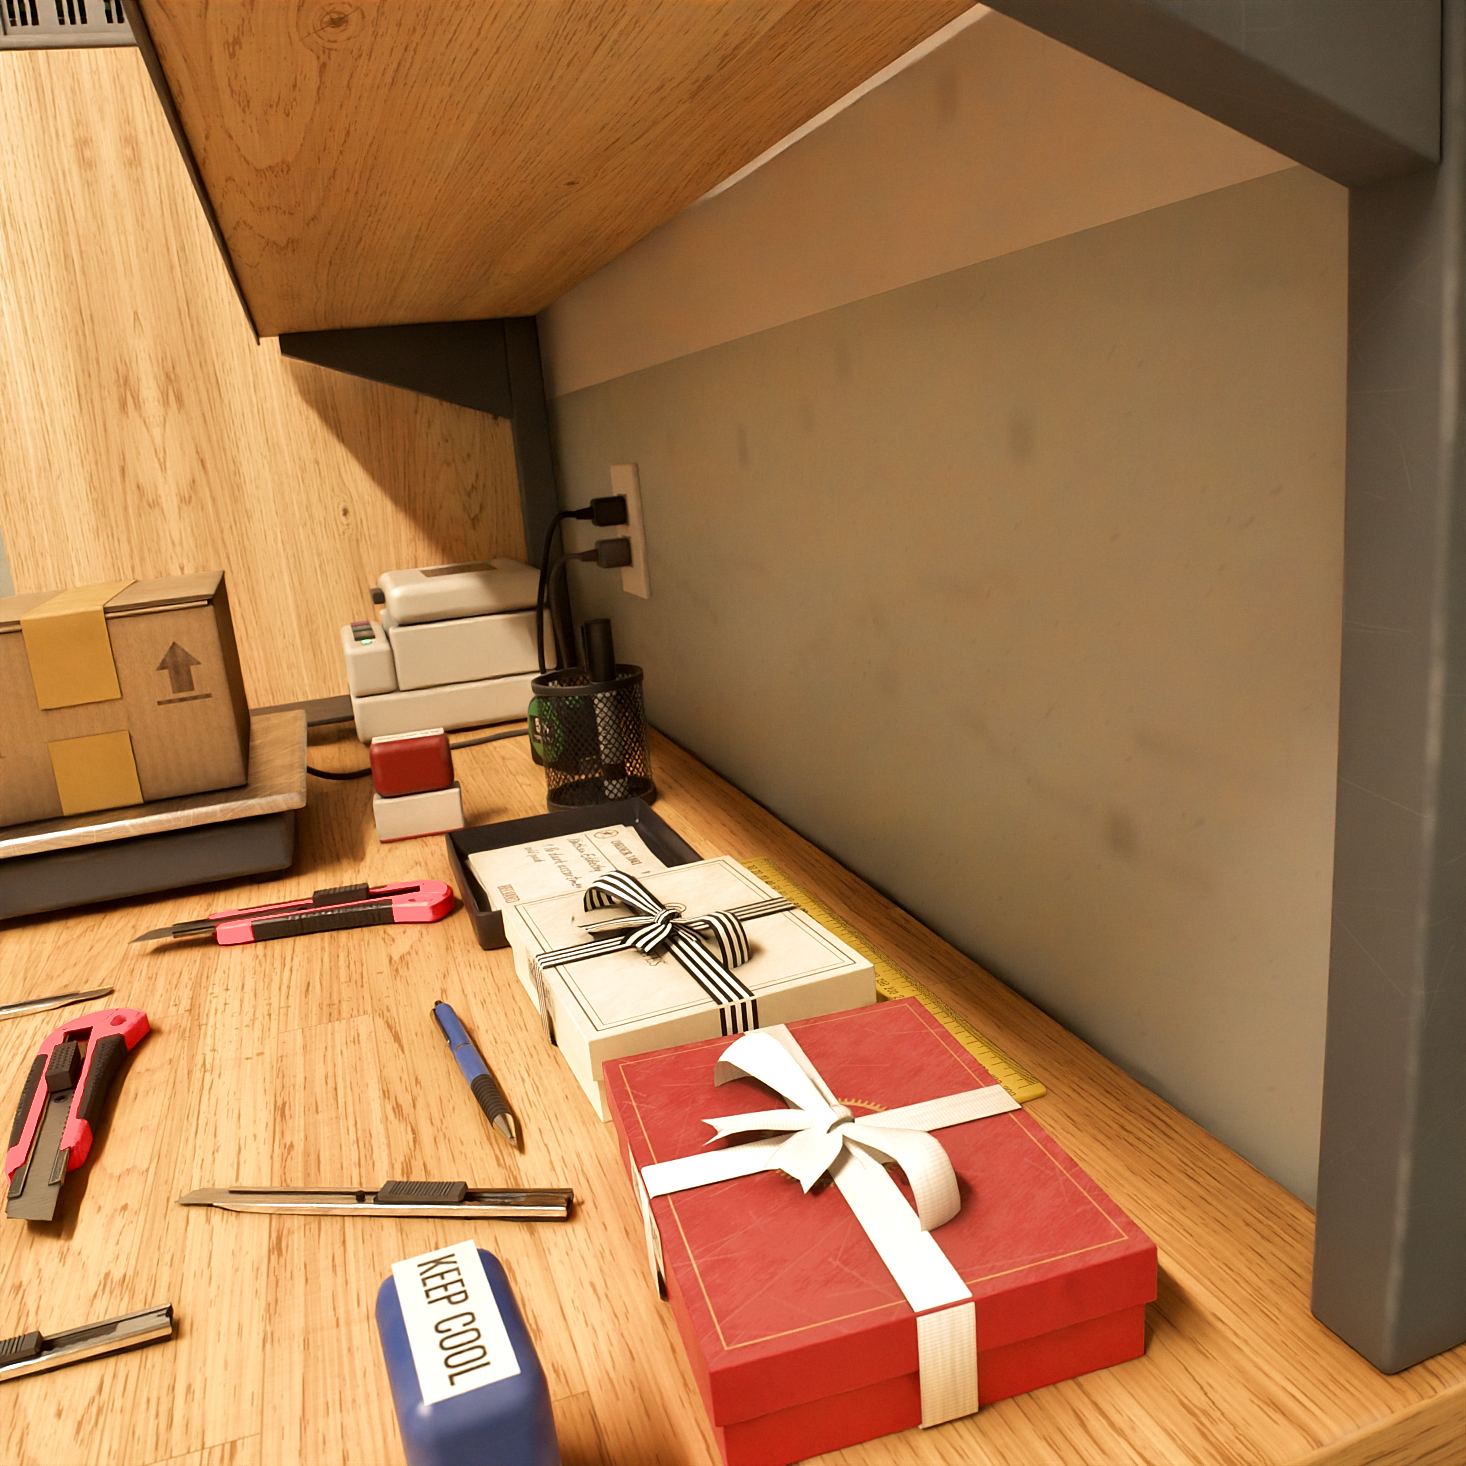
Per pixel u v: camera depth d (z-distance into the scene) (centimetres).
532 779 98.7
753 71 50.9
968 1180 35.4
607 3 41.3
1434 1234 30.3
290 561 137.6
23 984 65.8
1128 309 42.0
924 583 60.0
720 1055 44.1
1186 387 39.9
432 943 66.7
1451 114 23.6
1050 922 53.8
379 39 42.5
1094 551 46.3
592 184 70.2
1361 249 26.3
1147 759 45.2
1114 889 48.6
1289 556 36.8
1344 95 22.9
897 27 46.7
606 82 50.6
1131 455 43.2
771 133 62.0
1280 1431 29.8
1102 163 41.9
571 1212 41.8
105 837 73.9
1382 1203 30.3
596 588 133.2
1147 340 41.3
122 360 127.8
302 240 77.8
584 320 118.5
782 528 77.1
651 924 55.0
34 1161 45.8
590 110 54.6
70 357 126.1
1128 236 41.3
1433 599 26.1
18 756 74.3
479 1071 50.2
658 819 78.1
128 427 129.3
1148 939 47.0
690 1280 32.2
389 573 127.7
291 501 136.3
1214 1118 44.7
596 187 71.1
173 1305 38.5
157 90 42.8
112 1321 36.9
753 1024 48.6
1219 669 40.6
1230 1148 41.9
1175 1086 46.7
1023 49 45.0
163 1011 60.9
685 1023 47.5
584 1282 38.2
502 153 60.9
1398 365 25.9
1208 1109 45.0
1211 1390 31.4
